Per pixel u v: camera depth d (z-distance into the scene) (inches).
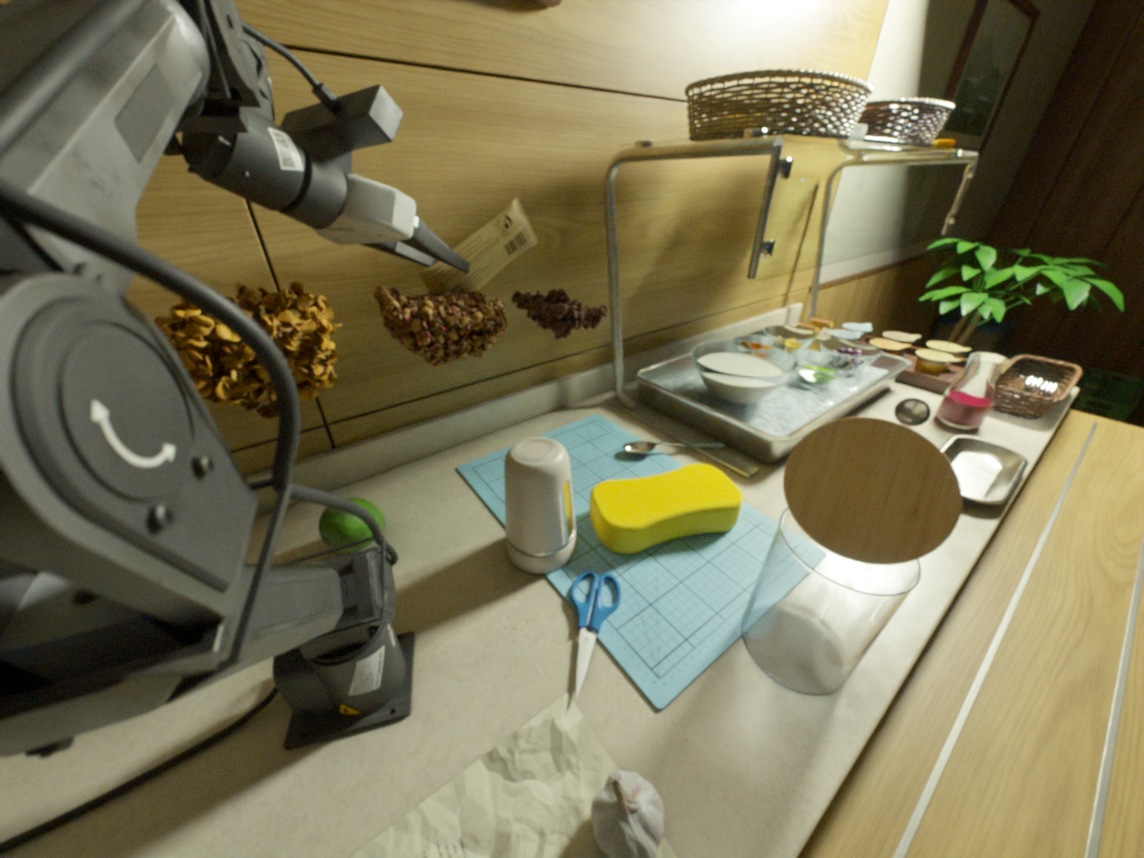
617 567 19.73
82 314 3.29
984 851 12.81
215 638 4.50
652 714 14.41
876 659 15.98
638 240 32.62
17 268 3.65
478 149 23.02
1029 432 29.98
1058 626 19.18
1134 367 85.01
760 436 25.74
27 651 4.44
